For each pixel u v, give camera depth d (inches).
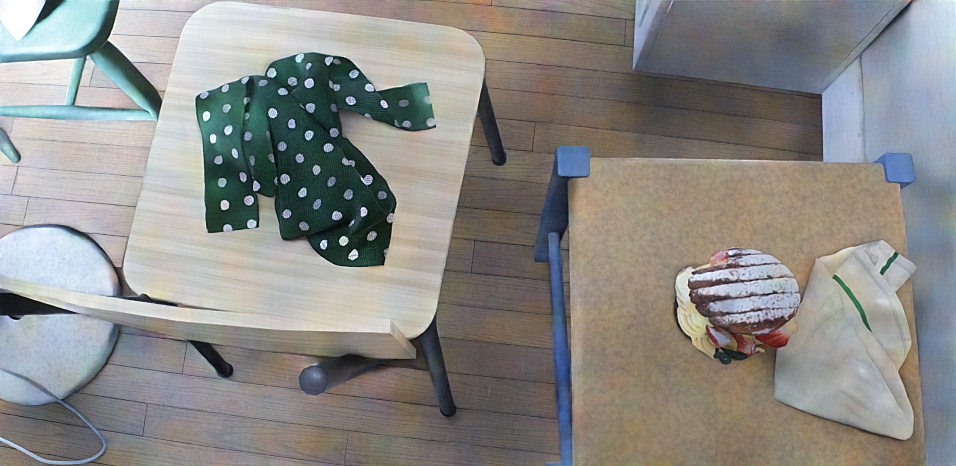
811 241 32.79
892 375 30.73
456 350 49.93
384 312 32.41
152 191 33.72
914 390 31.31
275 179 32.83
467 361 49.77
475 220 51.76
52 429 49.11
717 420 31.23
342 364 20.46
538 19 54.91
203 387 49.62
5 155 53.41
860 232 32.84
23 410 49.40
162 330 21.78
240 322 17.47
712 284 29.05
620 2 55.15
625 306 32.31
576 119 53.20
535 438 48.66
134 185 52.70
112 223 52.13
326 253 32.53
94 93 54.31
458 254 51.28
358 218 31.82
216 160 33.67
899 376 30.91
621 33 54.60
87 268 50.38
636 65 53.12
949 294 35.41
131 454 48.72
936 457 34.81
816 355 31.05
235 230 33.20
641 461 30.93
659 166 33.61
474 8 55.18
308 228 32.38
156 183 33.80
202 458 48.63
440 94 34.47
